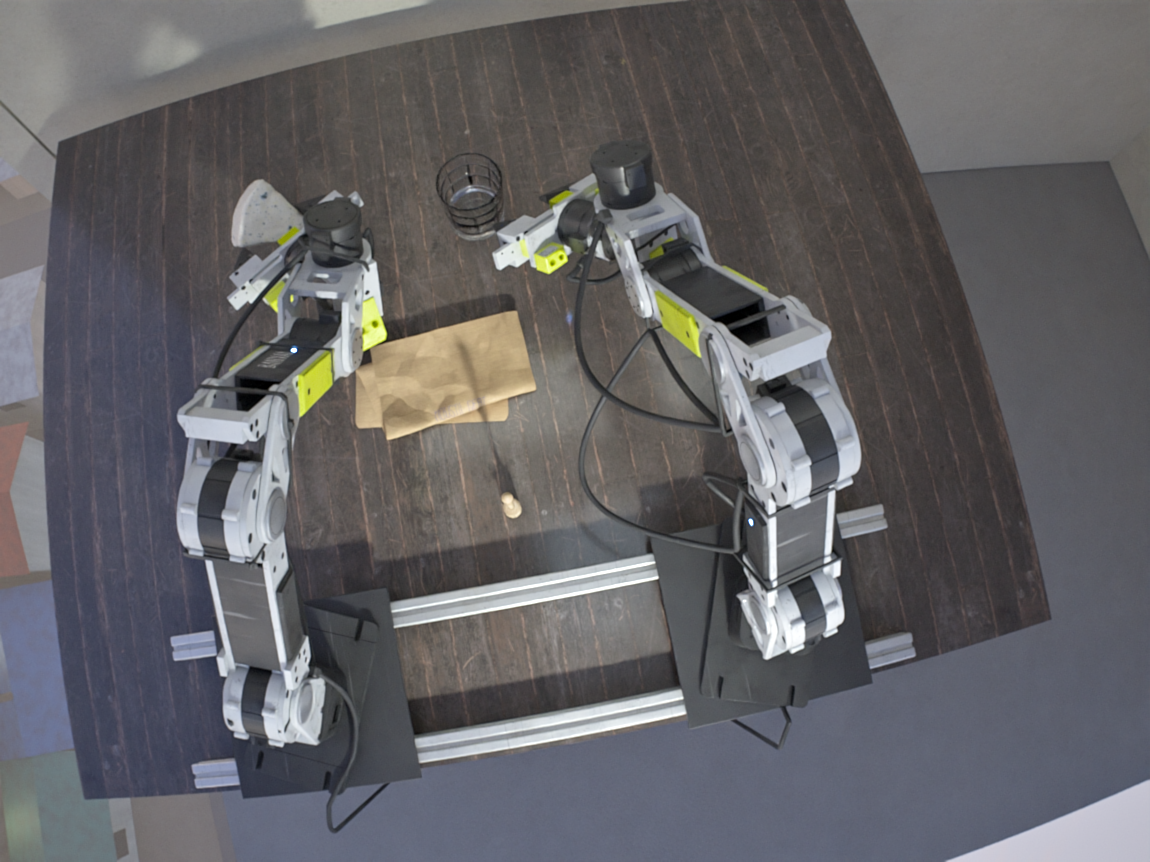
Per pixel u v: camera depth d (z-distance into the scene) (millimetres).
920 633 926
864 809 1703
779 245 1034
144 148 1079
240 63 1191
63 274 1036
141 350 1008
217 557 604
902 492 963
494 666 922
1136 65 1553
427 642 928
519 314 1014
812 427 557
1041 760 1714
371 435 982
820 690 878
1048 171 2061
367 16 1163
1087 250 2006
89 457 977
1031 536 949
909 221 1043
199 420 575
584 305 1016
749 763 1732
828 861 1677
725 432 629
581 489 966
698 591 904
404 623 903
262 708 697
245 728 705
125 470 973
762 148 1066
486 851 1692
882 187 1055
